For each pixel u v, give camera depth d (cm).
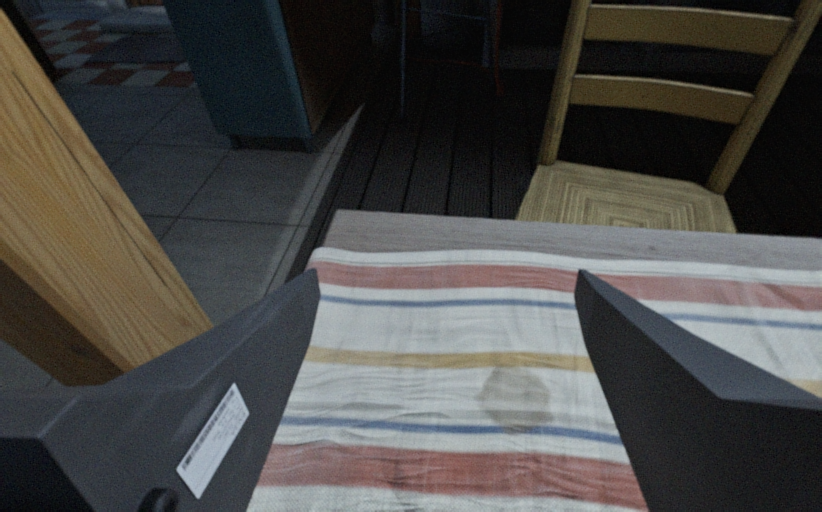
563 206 81.2
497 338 26.8
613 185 85.1
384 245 33.0
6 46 34.7
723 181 81.1
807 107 191.3
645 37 73.7
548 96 205.7
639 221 78.0
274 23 139.2
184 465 7.4
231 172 170.5
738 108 74.2
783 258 30.6
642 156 168.6
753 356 25.3
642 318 9.4
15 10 216.1
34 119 37.3
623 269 30.2
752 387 7.1
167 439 7.0
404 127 190.5
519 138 181.1
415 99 208.4
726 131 179.0
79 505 5.6
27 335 46.5
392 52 249.5
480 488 20.9
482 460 21.8
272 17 137.9
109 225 45.9
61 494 5.5
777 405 5.8
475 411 23.6
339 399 24.3
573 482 20.9
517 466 21.5
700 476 7.4
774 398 6.8
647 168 163.0
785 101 194.6
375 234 33.8
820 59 206.2
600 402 23.7
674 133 179.3
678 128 182.2
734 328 26.6
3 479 5.4
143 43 271.4
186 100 215.6
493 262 31.1
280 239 142.6
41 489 5.5
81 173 42.2
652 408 8.7
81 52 265.7
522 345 26.3
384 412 23.7
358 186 161.4
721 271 29.8
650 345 8.6
